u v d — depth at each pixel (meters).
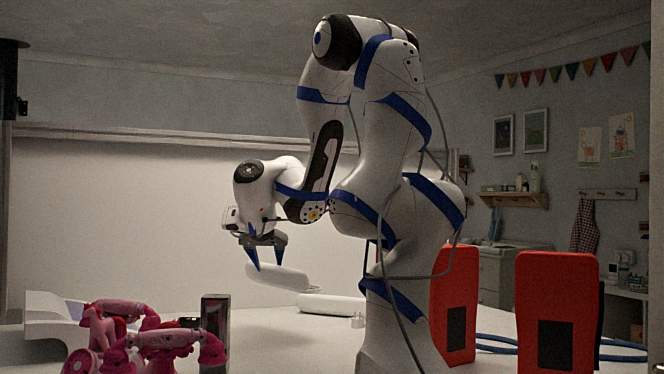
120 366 0.908
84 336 1.338
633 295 3.560
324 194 1.347
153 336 0.934
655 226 1.031
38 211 1.753
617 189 4.161
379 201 1.004
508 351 1.459
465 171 5.696
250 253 1.560
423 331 1.037
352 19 1.123
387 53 1.064
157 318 1.182
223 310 1.227
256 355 1.409
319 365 1.334
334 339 1.584
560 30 4.513
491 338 1.605
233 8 4.136
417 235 1.048
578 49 4.536
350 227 1.007
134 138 1.824
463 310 1.359
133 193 1.860
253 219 1.409
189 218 1.928
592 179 4.384
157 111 5.925
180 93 6.012
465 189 5.797
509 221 5.204
